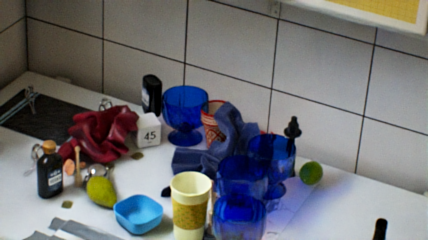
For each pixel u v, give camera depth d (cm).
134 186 270.3
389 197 272.1
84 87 314.3
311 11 269.6
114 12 297.1
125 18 296.4
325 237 257.4
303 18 271.5
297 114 285.4
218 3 280.9
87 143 281.7
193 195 243.7
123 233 254.7
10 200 262.9
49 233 253.2
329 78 276.0
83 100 302.6
